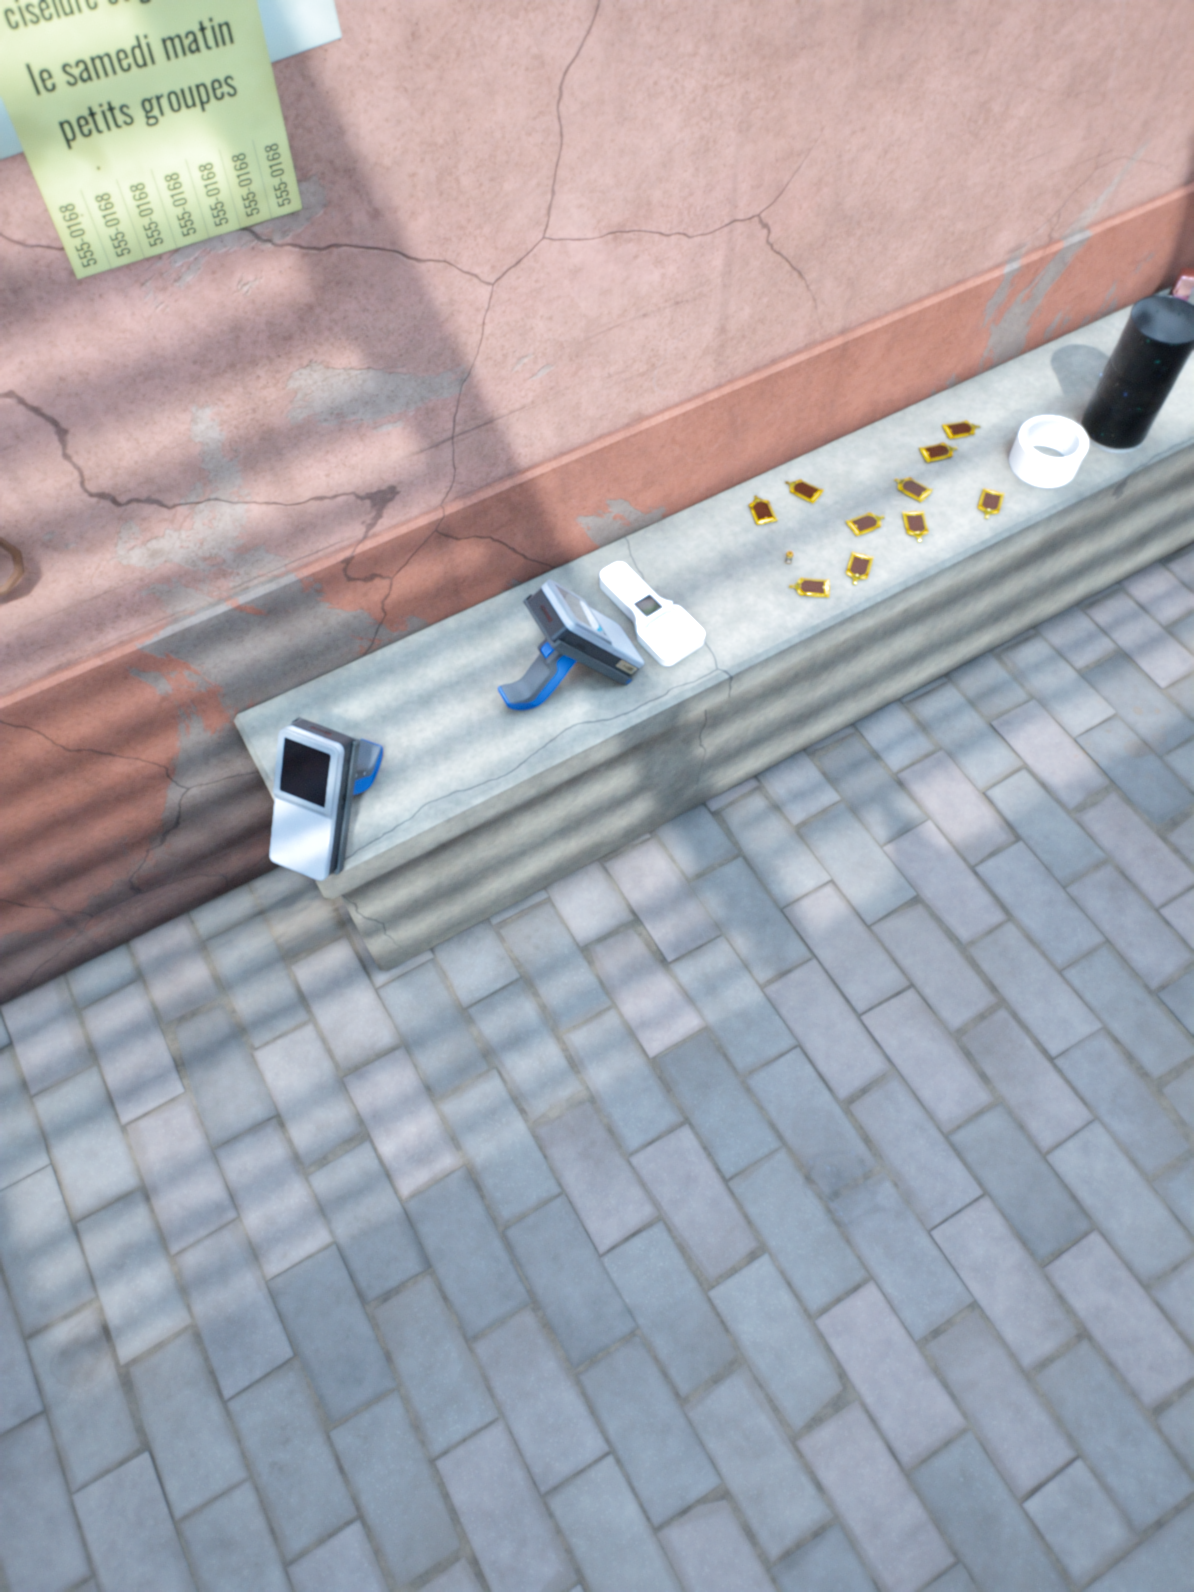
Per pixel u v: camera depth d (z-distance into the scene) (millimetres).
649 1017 1742
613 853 1884
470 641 1563
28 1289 1565
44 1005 1765
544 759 1468
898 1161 1632
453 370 1276
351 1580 1396
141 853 1648
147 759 1497
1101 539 1929
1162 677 2035
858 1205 1603
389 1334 1532
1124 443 1703
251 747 1487
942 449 1721
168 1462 1461
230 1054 1724
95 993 1775
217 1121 1674
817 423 1694
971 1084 1685
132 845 1622
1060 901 1825
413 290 1169
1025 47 1347
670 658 1520
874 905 1826
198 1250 1587
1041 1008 1739
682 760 1741
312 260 1085
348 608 1473
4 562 1166
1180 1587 1381
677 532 1654
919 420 1759
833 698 1859
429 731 1492
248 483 1249
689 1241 1584
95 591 1255
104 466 1140
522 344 1299
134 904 1738
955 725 1993
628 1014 1745
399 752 1477
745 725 1761
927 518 1660
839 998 1753
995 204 1538
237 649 1425
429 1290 1558
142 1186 1633
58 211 934
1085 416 1725
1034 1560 1397
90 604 1265
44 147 893
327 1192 1622
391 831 1420
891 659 1859
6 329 987
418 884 1602
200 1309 1549
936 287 1611
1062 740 1975
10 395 1034
